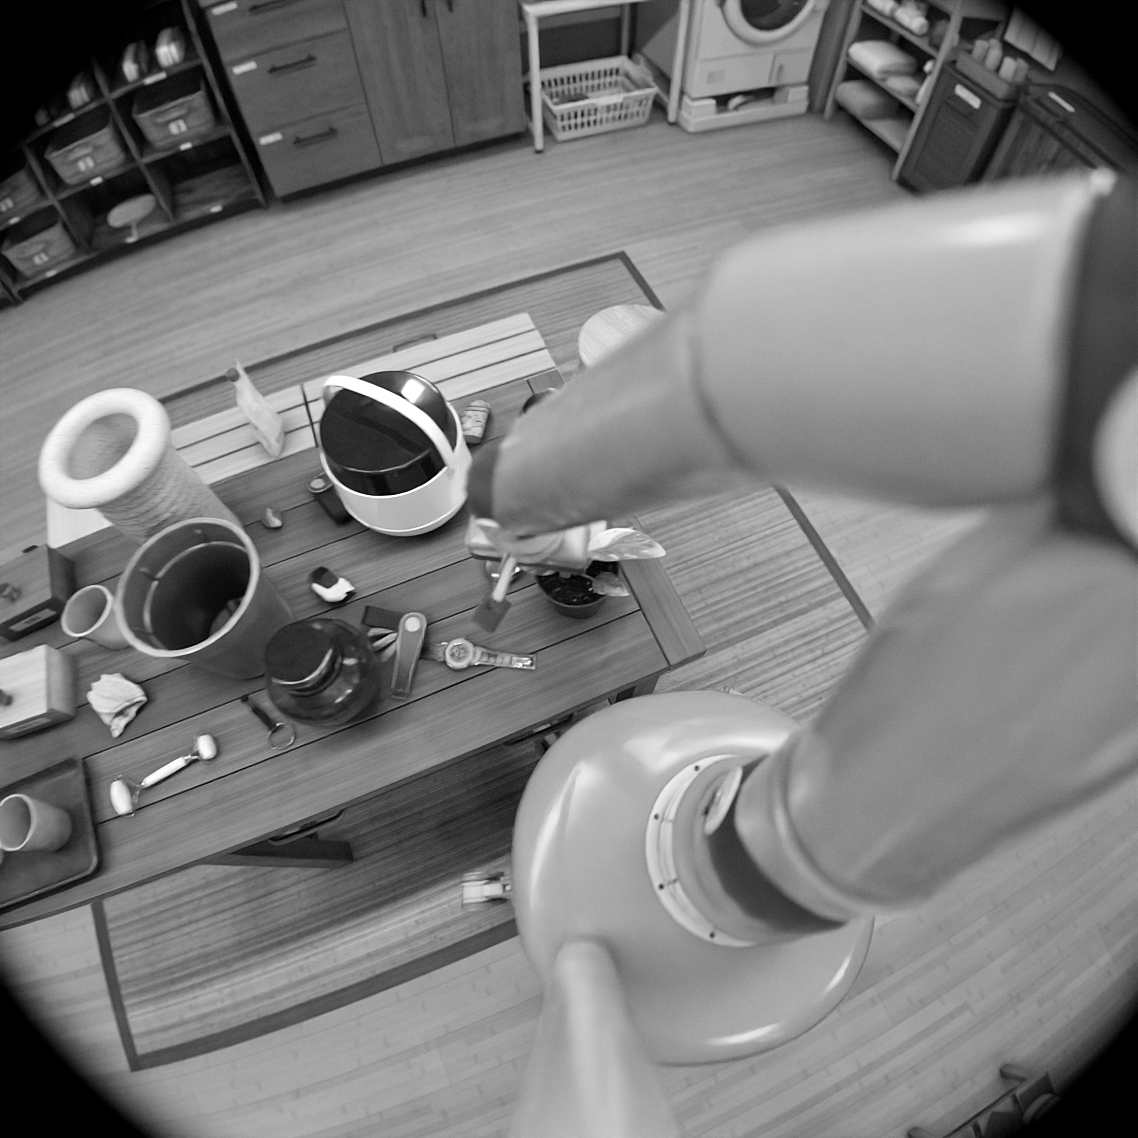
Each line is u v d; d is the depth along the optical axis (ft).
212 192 7.466
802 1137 3.561
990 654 0.499
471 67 6.951
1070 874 4.235
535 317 6.682
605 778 1.985
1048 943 4.029
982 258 0.398
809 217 7.509
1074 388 0.360
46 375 6.446
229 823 2.238
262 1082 3.683
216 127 6.640
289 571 2.697
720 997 1.709
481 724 2.411
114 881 2.128
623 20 8.340
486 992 3.984
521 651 2.539
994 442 0.417
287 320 6.701
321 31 5.948
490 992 3.984
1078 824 4.394
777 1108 3.651
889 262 0.458
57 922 4.056
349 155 7.290
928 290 0.428
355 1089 3.695
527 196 7.648
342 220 7.485
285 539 2.768
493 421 3.055
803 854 0.998
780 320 0.536
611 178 7.825
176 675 2.488
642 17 8.199
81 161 6.071
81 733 2.372
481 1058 3.803
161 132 6.310
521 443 1.111
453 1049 3.824
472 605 2.629
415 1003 3.946
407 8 6.098
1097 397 0.342
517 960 4.075
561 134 8.125
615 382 0.799
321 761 2.346
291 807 2.269
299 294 6.886
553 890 1.842
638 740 2.039
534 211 7.506
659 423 0.729
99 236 7.173
